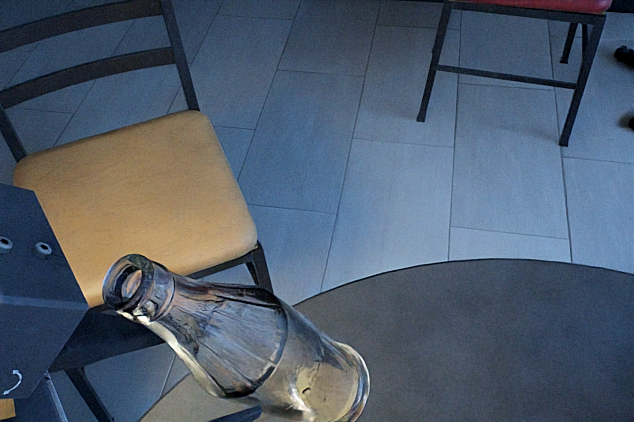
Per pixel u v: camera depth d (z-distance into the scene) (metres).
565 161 1.789
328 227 1.675
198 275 1.100
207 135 1.249
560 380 0.580
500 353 0.600
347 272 1.578
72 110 2.044
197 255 1.058
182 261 1.052
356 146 1.870
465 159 1.815
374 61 2.135
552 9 1.541
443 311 0.633
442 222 1.668
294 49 2.202
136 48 2.253
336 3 2.380
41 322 0.199
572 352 0.597
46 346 0.207
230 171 1.188
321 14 2.336
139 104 2.047
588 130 1.868
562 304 0.632
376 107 1.980
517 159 1.805
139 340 0.340
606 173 1.752
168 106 2.034
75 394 1.400
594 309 0.626
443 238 1.633
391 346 0.610
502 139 1.861
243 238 1.078
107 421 1.314
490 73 1.734
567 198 1.700
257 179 1.803
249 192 1.772
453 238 1.631
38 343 0.204
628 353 0.594
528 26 2.224
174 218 1.099
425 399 0.574
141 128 1.269
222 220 1.098
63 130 1.983
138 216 1.105
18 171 1.209
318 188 1.769
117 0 2.470
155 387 1.402
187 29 2.315
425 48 2.169
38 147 1.936
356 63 2.133
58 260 0.216
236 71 2.137
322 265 1.596
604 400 0.565
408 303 0.641
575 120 1.898
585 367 0.587
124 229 1.088
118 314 1.530
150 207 1.118
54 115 2.032
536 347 0.602
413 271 0.666
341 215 1.700
